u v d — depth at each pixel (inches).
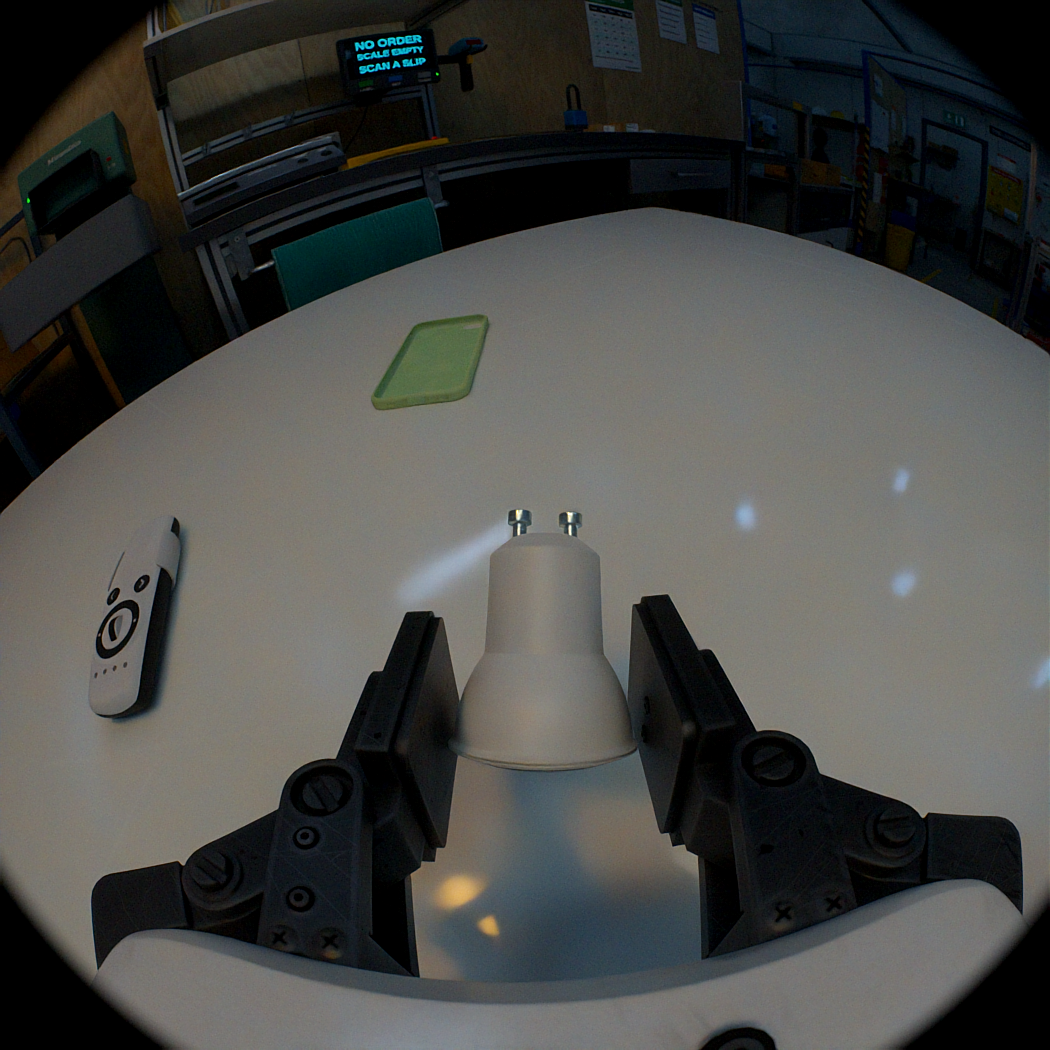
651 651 3.05
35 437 31.54
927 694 5.05
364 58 26.29
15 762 4.85
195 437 13.18
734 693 2.85
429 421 11.33
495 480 9.44
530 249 23.18
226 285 22.95
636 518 8.29
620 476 9.11
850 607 6.38
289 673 6.75
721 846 2.13
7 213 15.86
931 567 6.55
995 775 3.74
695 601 6.94
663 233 24.39
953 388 10.63
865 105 81.08
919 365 11.66
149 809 4.89
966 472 8.04
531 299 16.84
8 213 15.99
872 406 10.10
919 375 11.20
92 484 12.73
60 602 8.44
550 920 4.07
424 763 2.61
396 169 24.23
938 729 4.62
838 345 12.62
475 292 18.35
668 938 3.71
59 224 18.30
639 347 12.99
